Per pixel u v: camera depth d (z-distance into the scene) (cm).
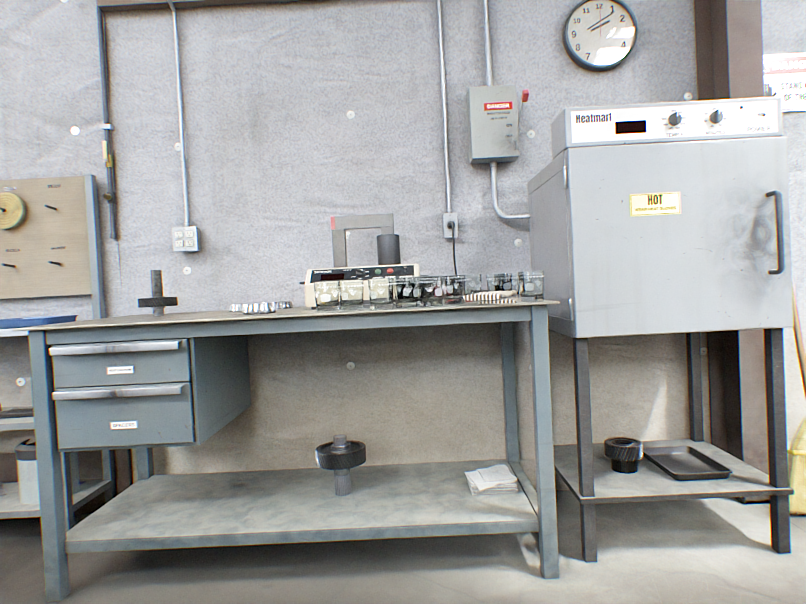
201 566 193.7
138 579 187.0
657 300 176.8
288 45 242.6
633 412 245.5
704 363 245.7
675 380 245.1
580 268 176.8
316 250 246.7
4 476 246.2
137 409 175.1
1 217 237.2
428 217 244.1
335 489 205.9
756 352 219.8
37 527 234.3
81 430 175.4
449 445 246.2
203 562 196.5
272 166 244.1
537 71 242.1
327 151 245.1
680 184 175.9
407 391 246.8
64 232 240.9
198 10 243.5
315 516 187.8
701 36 239.7
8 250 241.3
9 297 241.8
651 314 176.9
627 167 175.9
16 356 247.4
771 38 240.8
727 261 176.3
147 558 201.6
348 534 177.5
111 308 246.5
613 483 193.2
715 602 157.8
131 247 245.6
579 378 181.6
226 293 246.3
